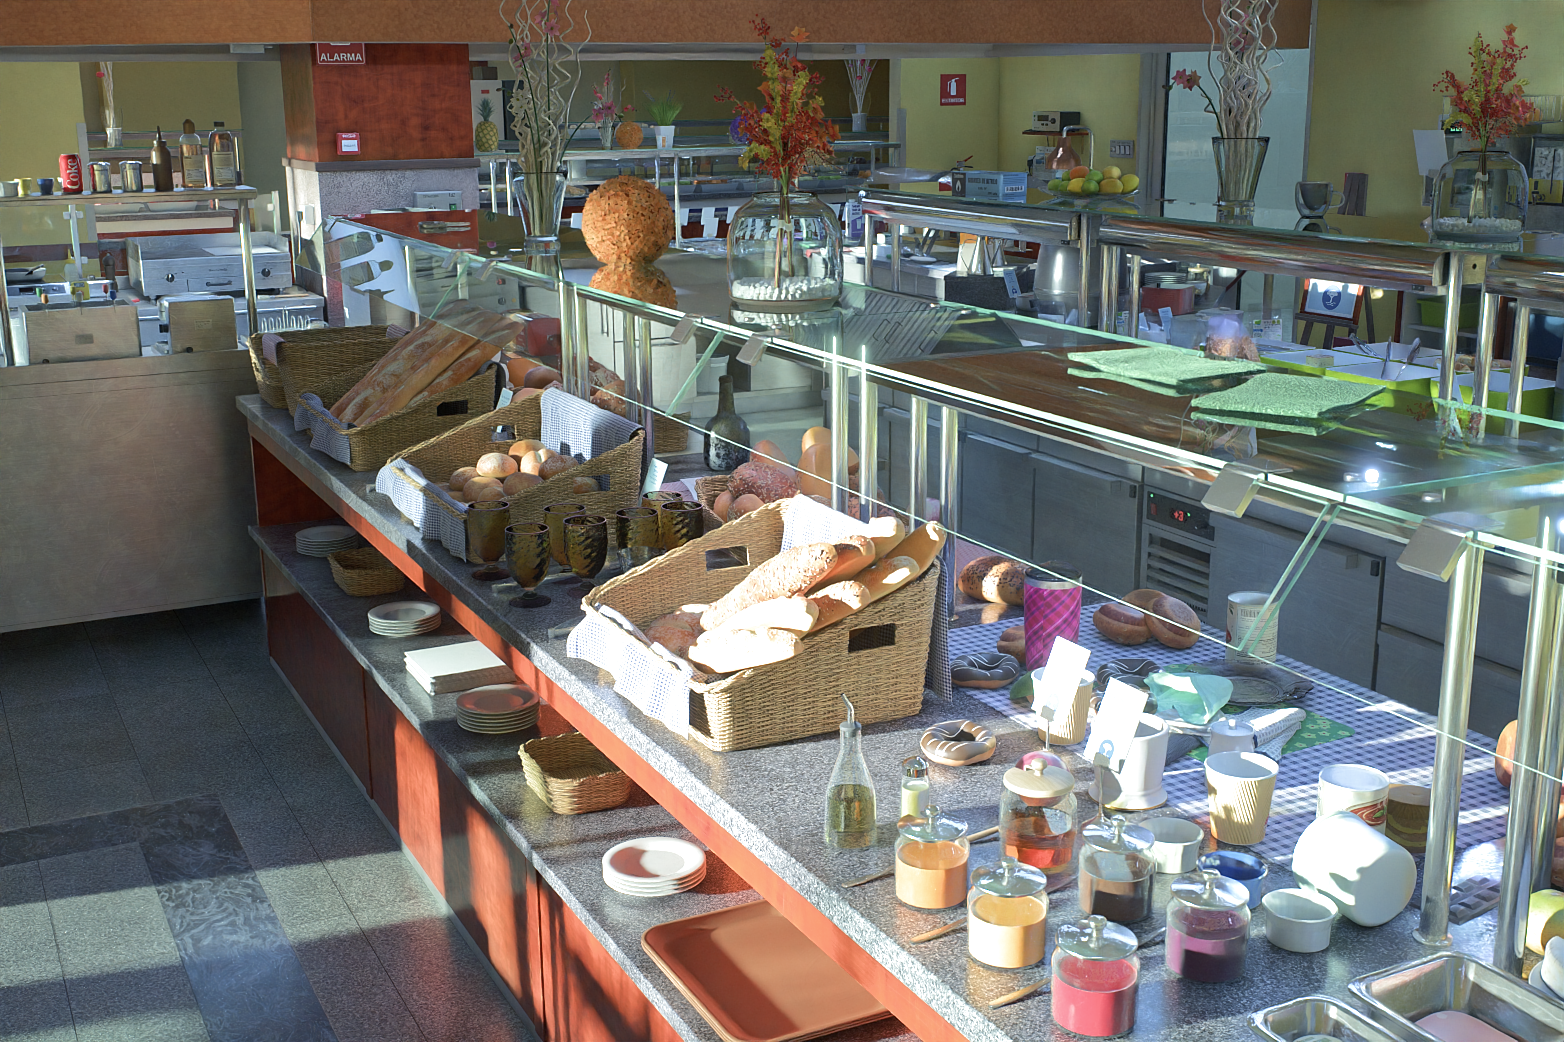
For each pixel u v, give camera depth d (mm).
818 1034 2464
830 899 2037
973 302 6937
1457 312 3902
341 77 7396
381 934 3775
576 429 3813
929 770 2390
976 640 2939
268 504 5398
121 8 4565
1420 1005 1668
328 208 7479
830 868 2095
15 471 5408
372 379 4576
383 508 3892
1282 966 1856
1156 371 2265
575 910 2924
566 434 3872
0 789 4573
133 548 5621
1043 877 1867
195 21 4534
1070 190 5320
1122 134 10993
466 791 3578
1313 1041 1571
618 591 2849
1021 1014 1765
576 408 3810
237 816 4391
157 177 5507
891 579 2392
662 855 3008
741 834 2248
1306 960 1868
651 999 2641
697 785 2362
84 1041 3362
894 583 2393
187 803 4473
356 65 7413
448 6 4622
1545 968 1783
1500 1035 1622
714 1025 2483
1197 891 1826
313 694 4950
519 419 4011
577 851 3103
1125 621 2869
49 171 9493
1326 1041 1571
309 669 4958
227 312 5673
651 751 2503
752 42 5052
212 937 3769
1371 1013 1613
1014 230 5319
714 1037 2496
